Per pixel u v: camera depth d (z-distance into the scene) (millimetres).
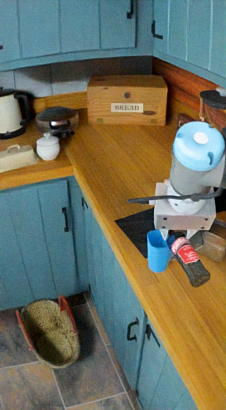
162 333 700
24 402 1317
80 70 1715
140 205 1078
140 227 988
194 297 770
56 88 1730
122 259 894
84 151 1388
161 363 822
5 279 1537
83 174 1238
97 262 1360
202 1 746
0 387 1374
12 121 1491
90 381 1439
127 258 887
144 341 1015
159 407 925
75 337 1456
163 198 483
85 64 1704
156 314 734
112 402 1338
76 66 1694
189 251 607
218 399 538
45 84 1695
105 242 1148
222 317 713
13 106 1466
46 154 1294
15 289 1597
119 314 1181
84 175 1232
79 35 1034
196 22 809
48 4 931
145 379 1022
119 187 1164
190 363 620
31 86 1674
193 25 828
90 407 1314
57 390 1389
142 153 1367
